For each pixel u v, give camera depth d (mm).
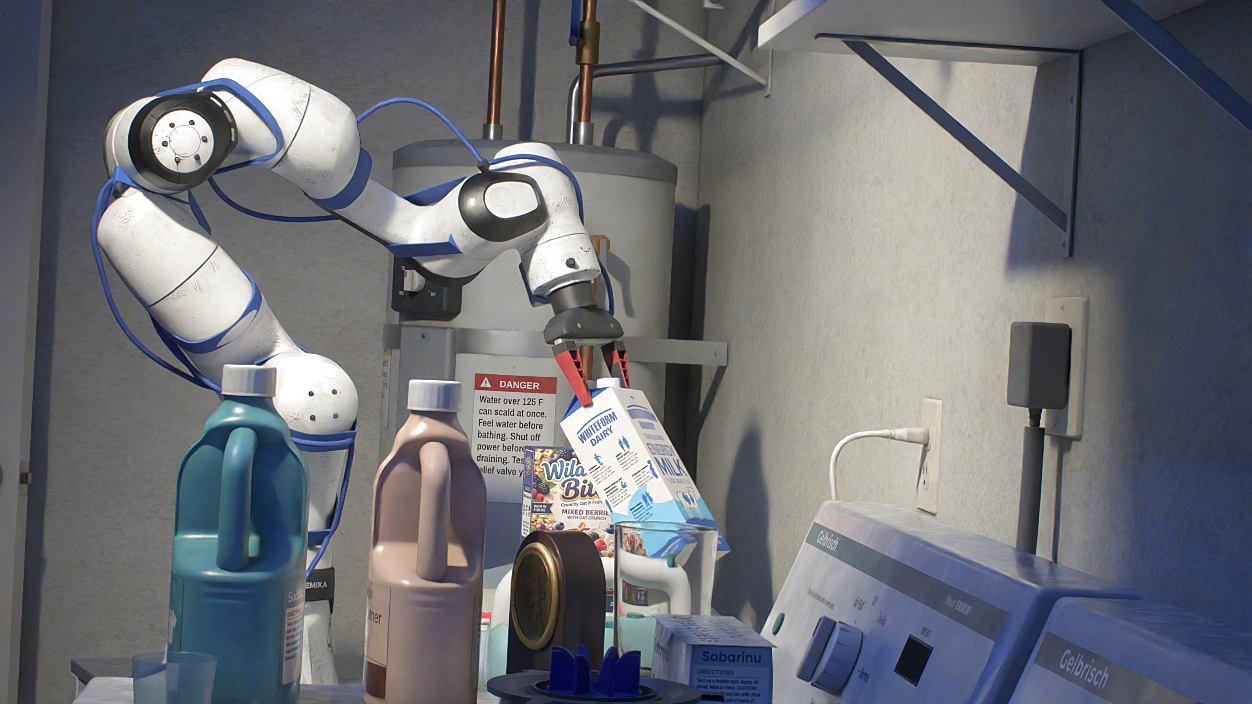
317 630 2729
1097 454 1865
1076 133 1958
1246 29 1588
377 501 1928
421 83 4259
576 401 2840
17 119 3848
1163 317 1726
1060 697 1278
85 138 4200
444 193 2907
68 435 4203
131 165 2637
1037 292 2058
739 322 3734
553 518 2921
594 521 2934
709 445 3993
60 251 4198
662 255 3878
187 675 1849
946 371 2370
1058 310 1975
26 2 3845
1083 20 1782
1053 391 1930
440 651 1878
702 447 4076
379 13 4249
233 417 1900
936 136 2465
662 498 2769
